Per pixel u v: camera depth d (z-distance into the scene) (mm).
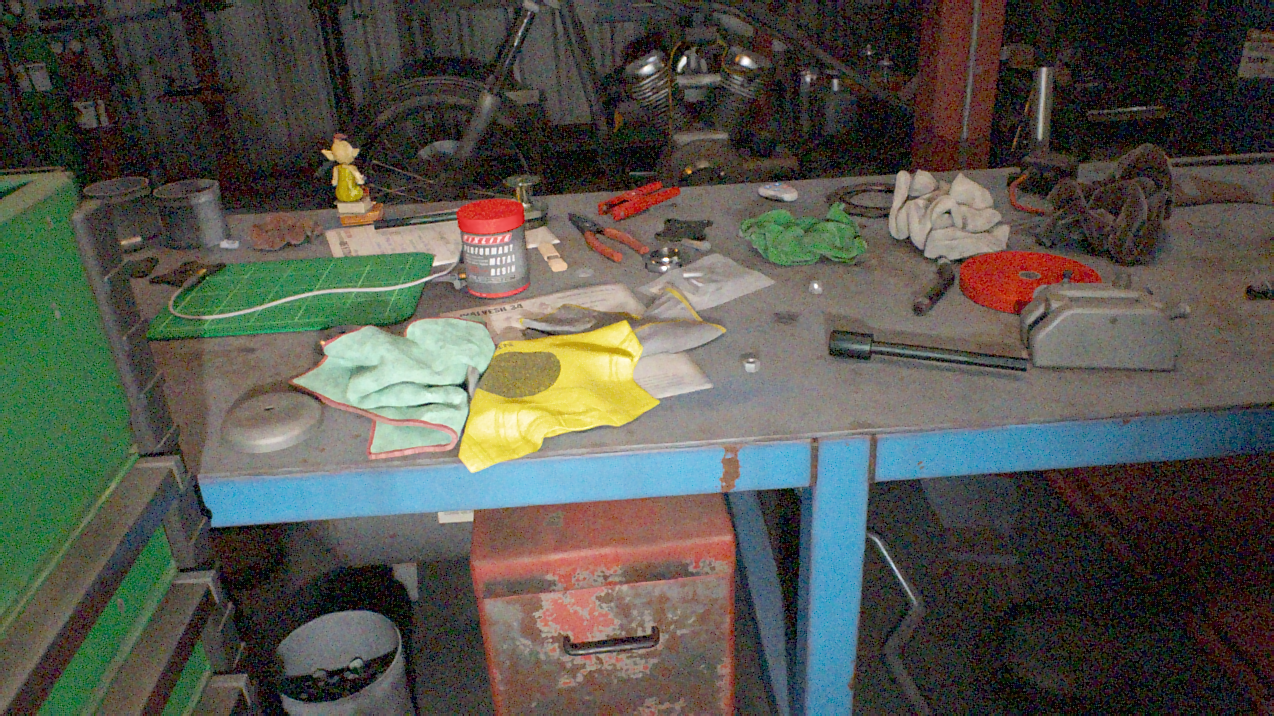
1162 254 1132
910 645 1293
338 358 913
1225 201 1282
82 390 631
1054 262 1078
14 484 553
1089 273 1045
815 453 816
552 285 1134
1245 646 1185
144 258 1274
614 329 951
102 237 653
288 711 1048
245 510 816
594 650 956
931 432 818
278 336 1041
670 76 2611
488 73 4784
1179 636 1283
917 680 1237
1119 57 4914
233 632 825
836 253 1141
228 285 1171
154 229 1363
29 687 510
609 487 825
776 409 851
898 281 1096
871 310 1029
